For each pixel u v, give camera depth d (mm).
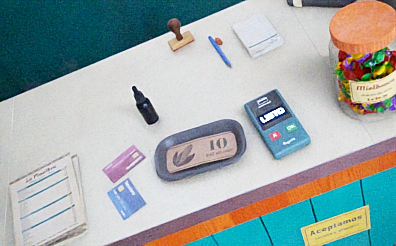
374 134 930
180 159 1035
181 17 2400
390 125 932
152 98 1190
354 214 1095
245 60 1169
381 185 1041
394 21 826
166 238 1000
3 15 2213
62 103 1289
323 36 1137
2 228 1082
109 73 1305
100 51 2440
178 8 2363
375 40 813
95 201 1046
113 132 1159
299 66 1102
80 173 1111
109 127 1175
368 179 1017
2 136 1282
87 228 1008
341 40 838
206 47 1245
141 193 1020
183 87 1179
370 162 961
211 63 1201
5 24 2244
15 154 1222
